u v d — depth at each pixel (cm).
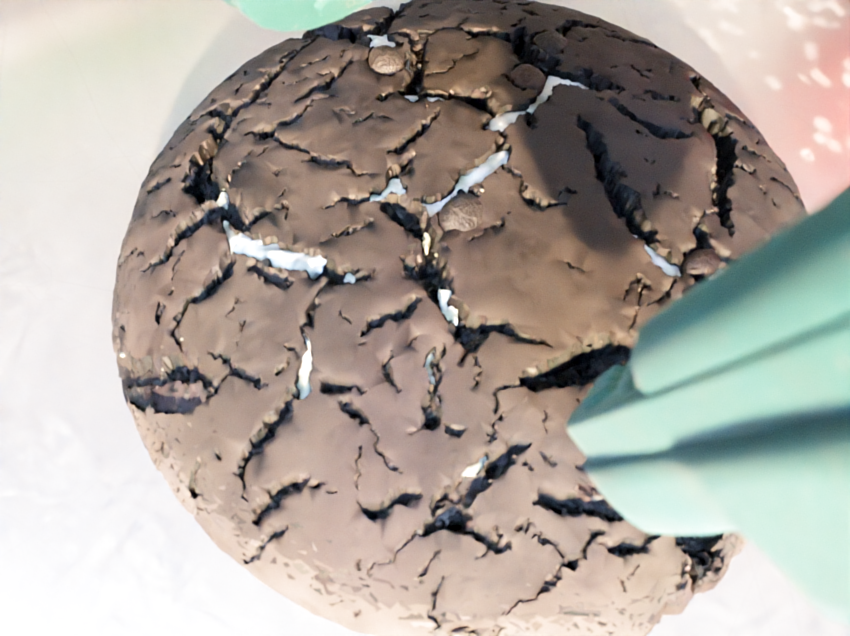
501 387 8.2
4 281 10.6
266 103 10.0
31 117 11.8
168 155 10.1
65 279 10.6
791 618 8.9
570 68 10.1
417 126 9.5
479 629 7.9
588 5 13.1
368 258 8.7
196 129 10.1
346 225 8.9
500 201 9.0
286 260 8.9
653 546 7.9
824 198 11.5
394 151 9.4
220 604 8.9
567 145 9.5
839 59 12.8
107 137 11.7
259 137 9.7
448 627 7.9
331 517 7.9
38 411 9.8
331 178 9.2
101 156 11.5
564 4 13.1
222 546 8.4
